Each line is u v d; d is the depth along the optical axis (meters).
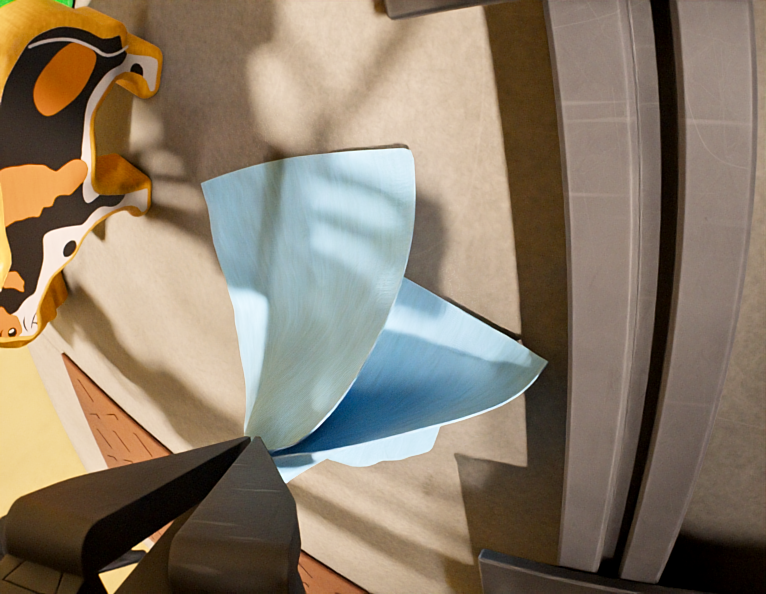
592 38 0.077
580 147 0.089
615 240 0.095
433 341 0.178
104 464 0.641
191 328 0.274
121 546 0.073
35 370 0.605
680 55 0.071
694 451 0.110
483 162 0.143
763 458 0.142
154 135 0.206
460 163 0.146
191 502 0.101
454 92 0.135
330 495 0.298
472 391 0.165
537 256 0.150
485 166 0.143
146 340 0.317
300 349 0.176
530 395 0.179
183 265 0.245
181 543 0.065
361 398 0.192
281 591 0.062
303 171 0.171
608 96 0.081
